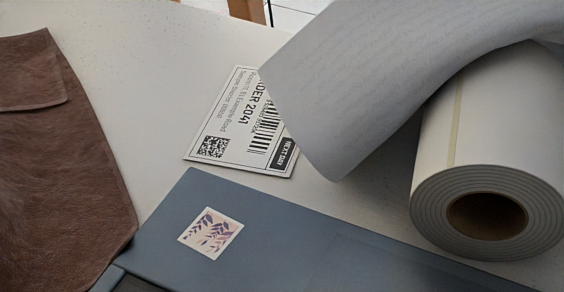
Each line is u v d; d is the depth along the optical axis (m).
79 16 0.600
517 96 0.359
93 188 0.451
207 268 0.381
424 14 0.389
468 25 0.373
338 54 0.404
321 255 0.378
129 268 0.386
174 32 0.568
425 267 0.366
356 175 0.438
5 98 0.510
